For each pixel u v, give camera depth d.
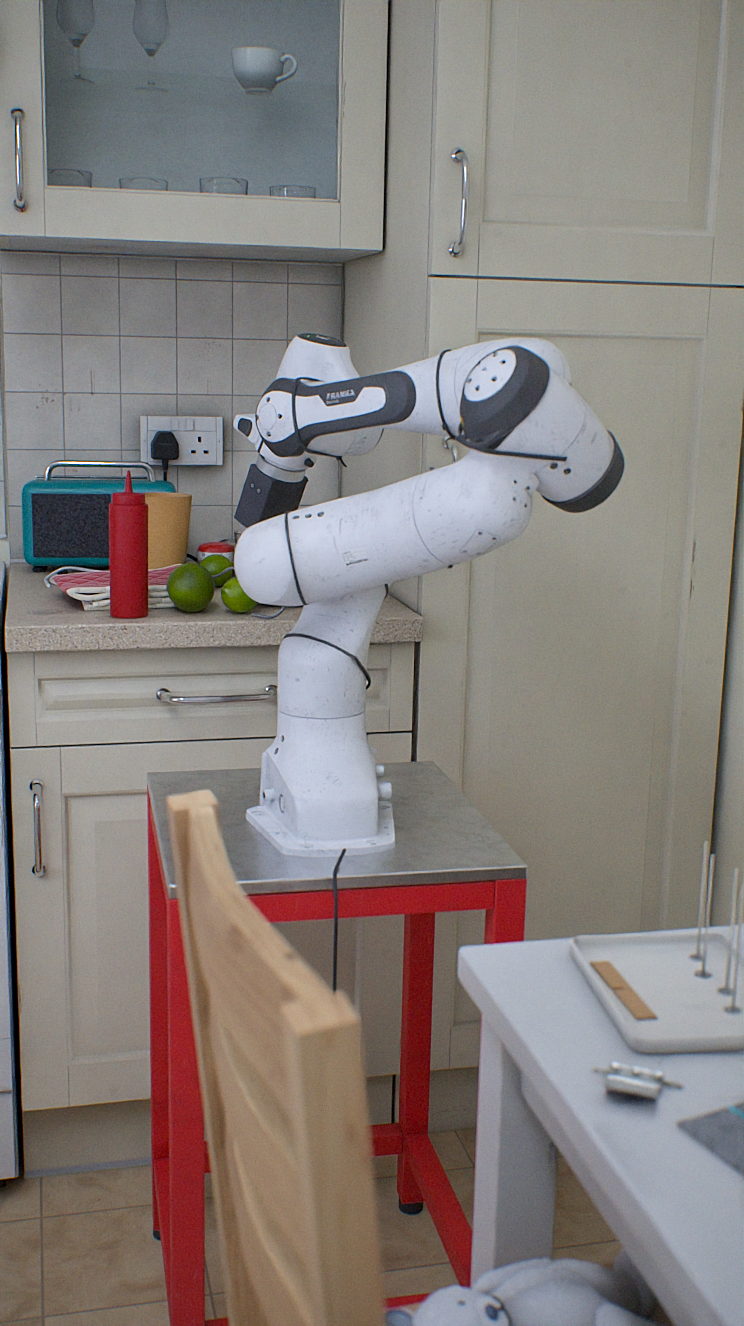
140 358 2.496
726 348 2.140
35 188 2.107
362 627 1.720
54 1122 2.217
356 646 1.713
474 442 1.505
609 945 1.298
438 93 1.962
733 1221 0.896
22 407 2.467
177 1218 1.628
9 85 2.070
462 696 2.159
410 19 2.075
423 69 2.016
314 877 1.577
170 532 2.284
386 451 2.287
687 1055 1.110
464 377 1.627
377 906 1.601
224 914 0.871
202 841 0.989
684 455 2.168
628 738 2.240
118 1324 1.895
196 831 1.009
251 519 1.976
